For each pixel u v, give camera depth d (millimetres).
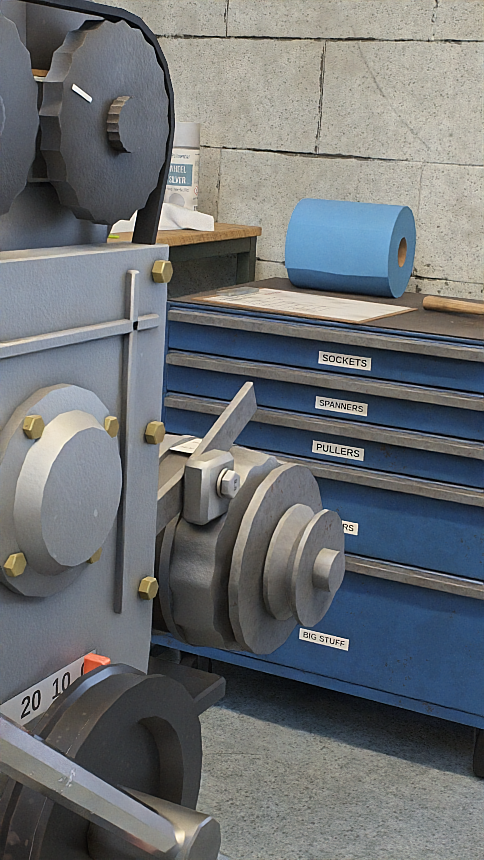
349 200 2483
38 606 535
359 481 1987
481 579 1954
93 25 517
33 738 403
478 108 2329
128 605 605
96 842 529
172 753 580
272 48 2499
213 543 668
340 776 2086
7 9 517
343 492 2030
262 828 1920
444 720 2305
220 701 2331
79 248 540
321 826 1934
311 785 2053
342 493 2031
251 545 669
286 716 2287
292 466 703
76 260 520
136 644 618
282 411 2052
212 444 682
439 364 1915
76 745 497
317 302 2151
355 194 2475
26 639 531
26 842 488
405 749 2189
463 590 1944
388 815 1976
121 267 551
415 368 1934
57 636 552
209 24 2554
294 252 2280
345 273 2255
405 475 1985
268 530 684
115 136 528
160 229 2319
